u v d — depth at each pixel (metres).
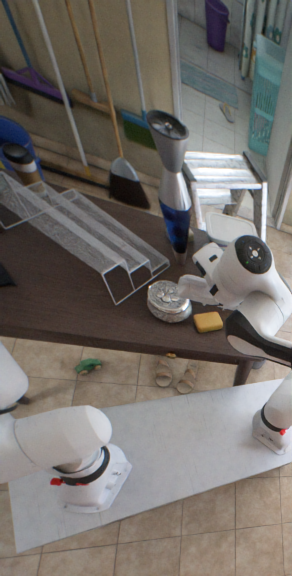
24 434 0.431
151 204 1.805
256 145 2.418
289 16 2.373
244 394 1.021
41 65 1.340
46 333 0.683
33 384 1.257
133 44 1.264
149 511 1.281
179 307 0.771
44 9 1.190
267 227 2.224
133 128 1.555
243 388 1.027
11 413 1.192
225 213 1.570
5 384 0.388
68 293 0.720
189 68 2.456
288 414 0.642
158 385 1.471
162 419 0.877
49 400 1.262
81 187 1.670
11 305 0.659
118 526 1.217
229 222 0.897
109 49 1.307
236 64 2.811
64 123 1.549
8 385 0.392
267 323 0.487
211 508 1.392
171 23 1.245
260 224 1.361
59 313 0.696
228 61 2.769
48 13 1.200
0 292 0.658
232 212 1.509
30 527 0.674
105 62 1.345
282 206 2.089
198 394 0.951
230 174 1.159
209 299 0.609
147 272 0.831
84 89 1.427
